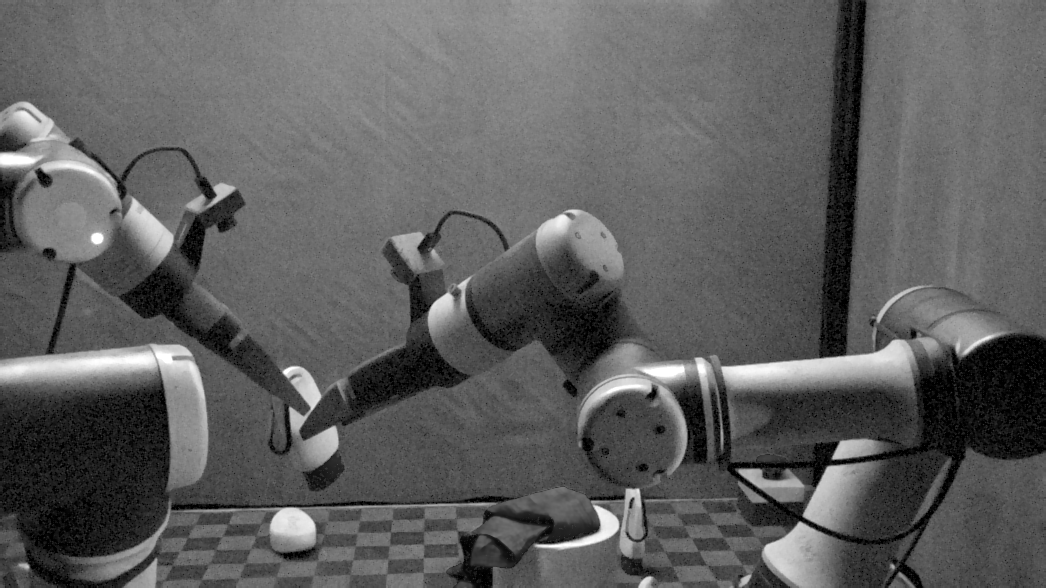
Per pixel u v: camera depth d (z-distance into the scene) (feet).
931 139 4.080
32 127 2.487
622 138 4.799
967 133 3.819
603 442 2.060
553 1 4.658
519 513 3.874
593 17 4.694
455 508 4.905
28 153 2.303
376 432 4.932
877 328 2.535
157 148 2.667
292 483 4.925
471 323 2.532
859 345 4.776
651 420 2.048
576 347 2.437
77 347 4.759
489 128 4.765
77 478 1.747
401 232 4.764
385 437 4.928
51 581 1.889
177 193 4.702
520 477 5.020
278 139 4.671
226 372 4.835
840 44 4.691
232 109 4.641
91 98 4.601
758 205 4.862
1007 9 3.526
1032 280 3.439
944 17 3.985
